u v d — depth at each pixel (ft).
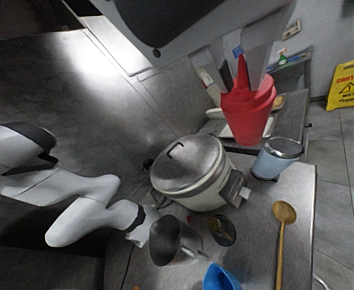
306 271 0.736
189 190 0.996
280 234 0.882
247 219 1.124
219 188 1.071
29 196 0.859
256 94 0.287
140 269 1.262
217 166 1.053
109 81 1.944
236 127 0.459
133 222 1.400
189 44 0.184
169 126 2.757
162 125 2.638
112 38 2.091
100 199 1.221
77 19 1.787
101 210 1.197
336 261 1.875
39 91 1.459
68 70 1.622
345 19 3.337
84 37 1.721
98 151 1.876
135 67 2.368
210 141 1.360
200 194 1.058
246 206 1.222
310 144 3.703
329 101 4.251
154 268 1.199
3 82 1.291
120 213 1.323
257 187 1.322
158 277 1.118
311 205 0.969
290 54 4.524
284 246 0.866
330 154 3.172
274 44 4.568
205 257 0.872
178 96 3.121
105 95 1.913
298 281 0.723
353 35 3.455
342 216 2.208
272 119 1.967
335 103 4.173
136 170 2.286
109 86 1.946
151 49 0.228
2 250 1.103
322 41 3.858
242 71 0.261
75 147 1.695
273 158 0.901
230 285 0.845
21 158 0.741
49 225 1.552
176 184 1.055
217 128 2.979
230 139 2.261
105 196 1.275
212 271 0.820
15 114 1.349
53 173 0.996
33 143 0.776
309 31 3.855
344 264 1.817
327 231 2.157
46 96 1.498
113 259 1.539
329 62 4.114
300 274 0.739
